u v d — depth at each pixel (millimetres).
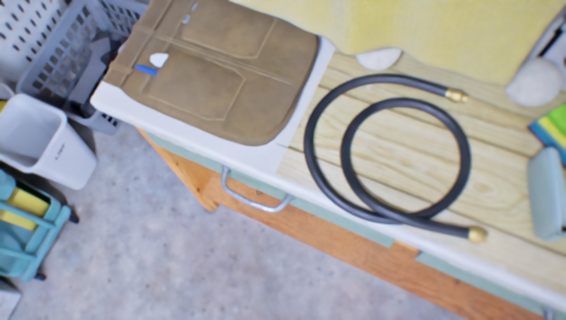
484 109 747
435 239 695
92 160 1822
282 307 1550
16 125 1673
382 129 769
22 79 1796
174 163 1234
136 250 1718
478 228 669
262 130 778
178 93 822
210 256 1656
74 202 1836
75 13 1901
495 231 683
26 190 1779
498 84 568
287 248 1613
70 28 1904
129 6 1845
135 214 1768
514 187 698
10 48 1771
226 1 874
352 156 763
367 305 1501
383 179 741
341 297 1524
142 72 865
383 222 705
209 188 1518
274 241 1630
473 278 775
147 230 1736
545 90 680
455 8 496
